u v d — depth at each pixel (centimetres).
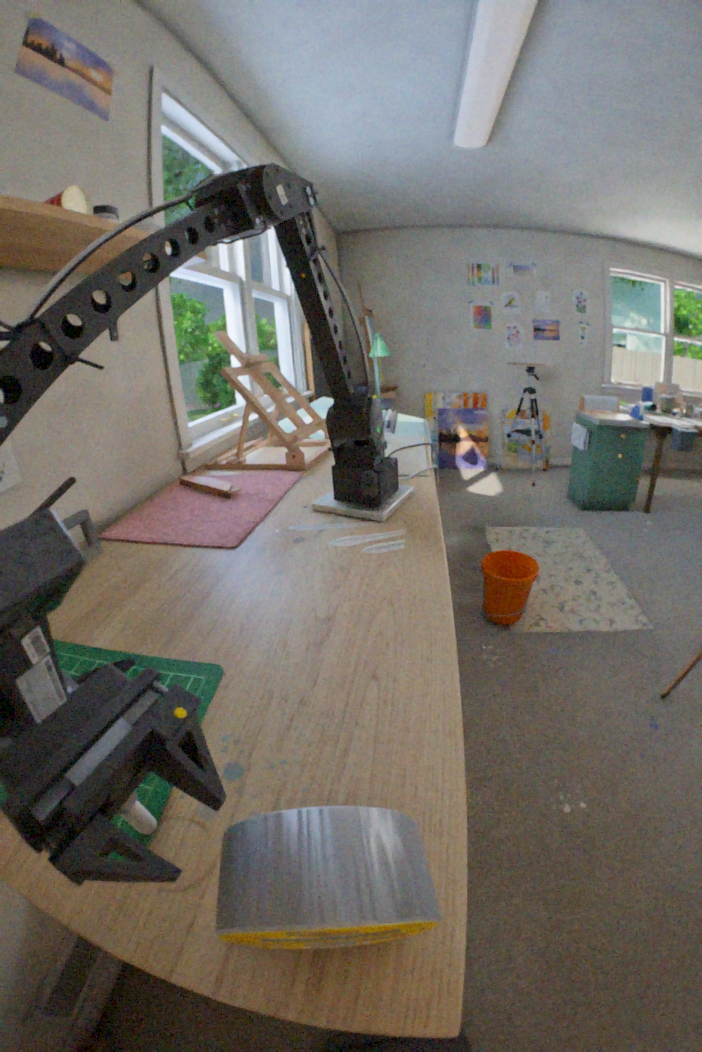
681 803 69.5
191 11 43.1
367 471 65.0
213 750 27.1
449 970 11.2
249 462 101.9
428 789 23.1
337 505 69.3
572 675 129.9
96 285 17.5
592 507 263.8
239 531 64.7
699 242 198.5
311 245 40.7
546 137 121.3
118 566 56.6
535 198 205.0
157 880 11.2
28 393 15.2
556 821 79.4
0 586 7.9
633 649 134.5
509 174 173.3
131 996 36.5
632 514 252.2
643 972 30.8
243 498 79.6
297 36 63.5
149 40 45.2
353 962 12.3
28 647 11.2
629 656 131.6
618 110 81.0
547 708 118.4
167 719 15.5
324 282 45.3
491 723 117.3
